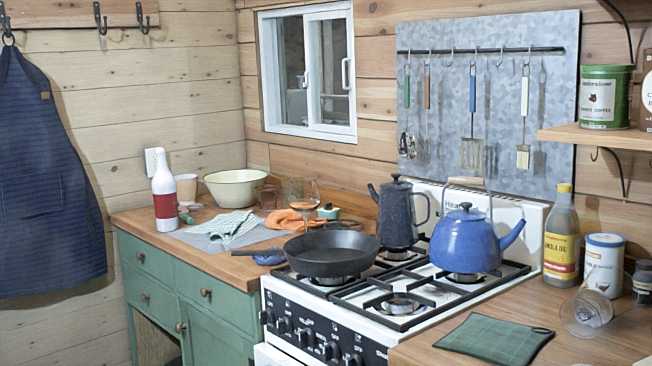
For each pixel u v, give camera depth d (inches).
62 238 87.27
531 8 61.26
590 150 59.08
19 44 81.93
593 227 60.19
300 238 67.14
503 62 64.17
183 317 80.23
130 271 92.54
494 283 58.55
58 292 89.84
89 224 88.52
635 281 53.76
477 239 59.02
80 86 87.76
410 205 67.73
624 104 50.63
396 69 75.99
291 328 61.12
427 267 66.23
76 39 86.51
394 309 55.75
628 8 54.14
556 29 59.06
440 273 60.18
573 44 58.02
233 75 103.61
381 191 68.18
